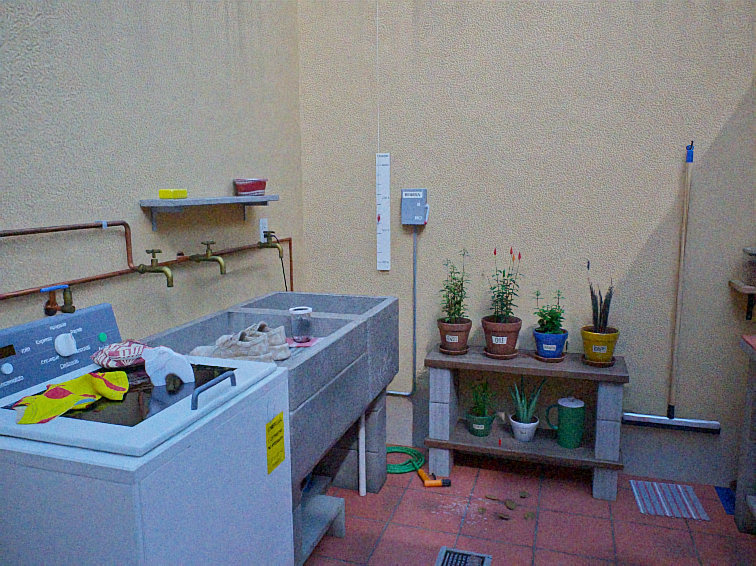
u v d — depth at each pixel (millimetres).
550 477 2895
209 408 1300
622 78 2655
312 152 3166
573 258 2840
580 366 2685
